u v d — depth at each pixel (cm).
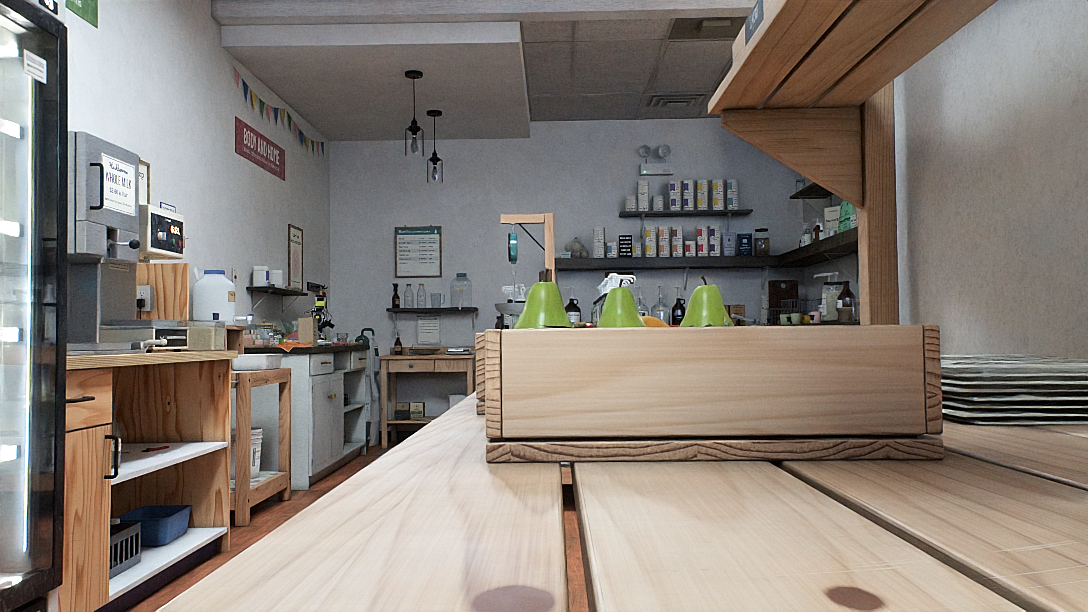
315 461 587.5
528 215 573.8
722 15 572.6
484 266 850.9
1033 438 53.2
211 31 566.5
